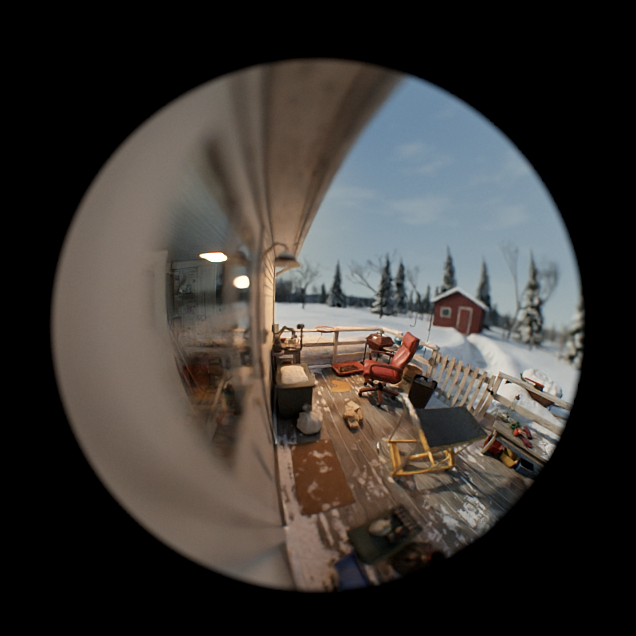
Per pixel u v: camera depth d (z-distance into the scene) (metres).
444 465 0.574
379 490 0.574
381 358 3.341
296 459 0.943
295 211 0.872
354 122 0.147
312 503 0.509
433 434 0.604
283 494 0.570
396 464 0.747
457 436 0.493
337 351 3.179
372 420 1.479
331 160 0.388
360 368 2.895
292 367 1.738
